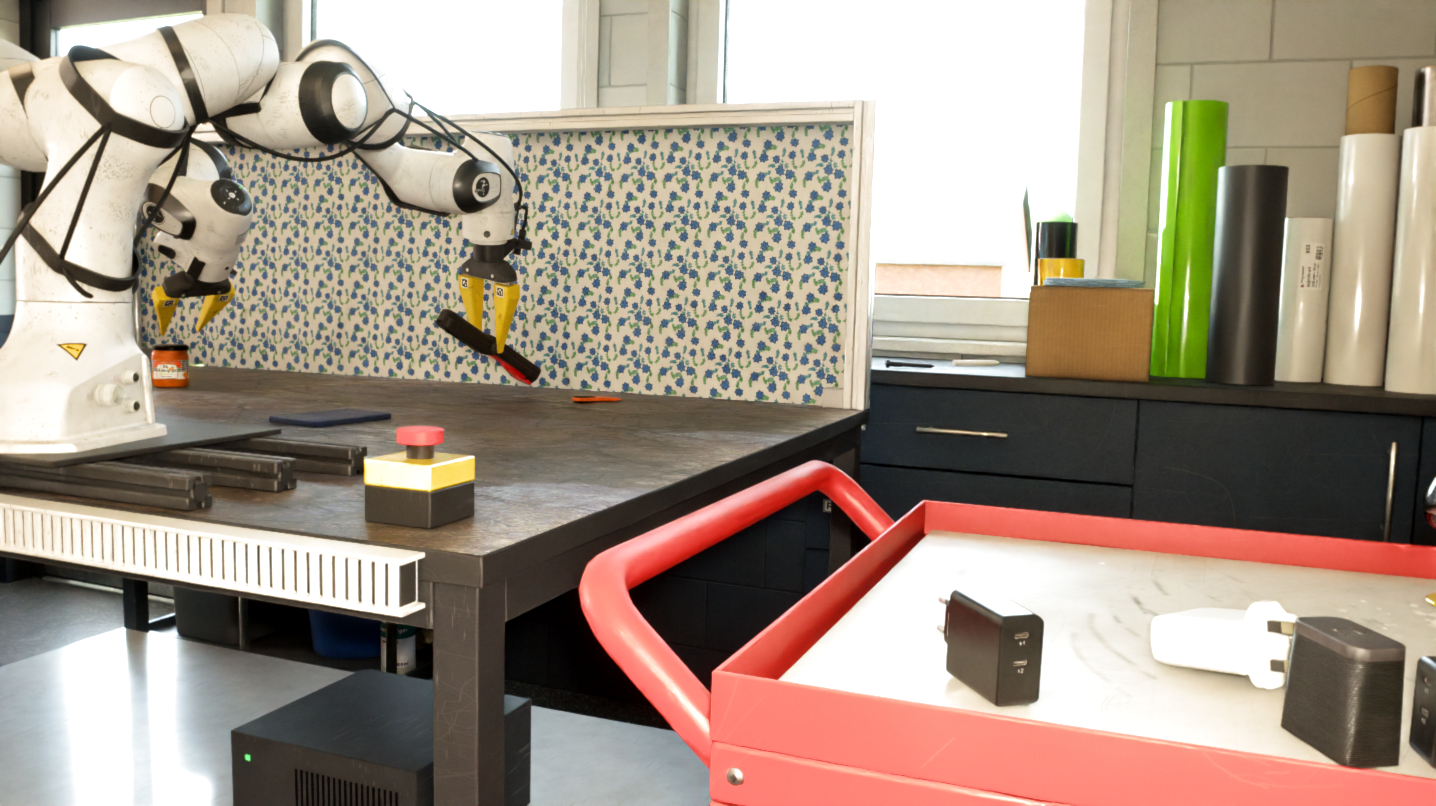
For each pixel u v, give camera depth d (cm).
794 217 207.6
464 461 96.3
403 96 157.5
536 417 175.3
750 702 55.3
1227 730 56.1
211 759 197.4
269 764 163.6
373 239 241.6
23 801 177.6
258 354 255.2
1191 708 59.2
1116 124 249.4
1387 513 181.2
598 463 130.4
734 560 282.1
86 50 112.5
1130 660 67.1
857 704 53.3
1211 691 61.9
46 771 189.1
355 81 139.7
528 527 94.2
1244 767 47.0
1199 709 59.0
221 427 124.5
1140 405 198.5
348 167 242.3
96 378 109.3
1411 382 193.5
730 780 55.8
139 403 114.8
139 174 111.6
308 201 246.4
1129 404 199.2
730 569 282.7
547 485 114.8
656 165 216.3
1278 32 227.3
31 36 376.5
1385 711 51.2
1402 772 51.1
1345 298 210.6
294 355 251.3
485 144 180.7
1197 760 47.7
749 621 281.9
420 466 91.9
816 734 54.2
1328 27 223.8
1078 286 208.3
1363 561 92.0
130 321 116.7
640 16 280.0
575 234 224.1
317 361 248.8
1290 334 212.3
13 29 375.6
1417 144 191.1
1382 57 220.6
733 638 283.9
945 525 105.0
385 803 156.4
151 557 92.0
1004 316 259.9
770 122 203.2
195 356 262.3
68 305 110.4
